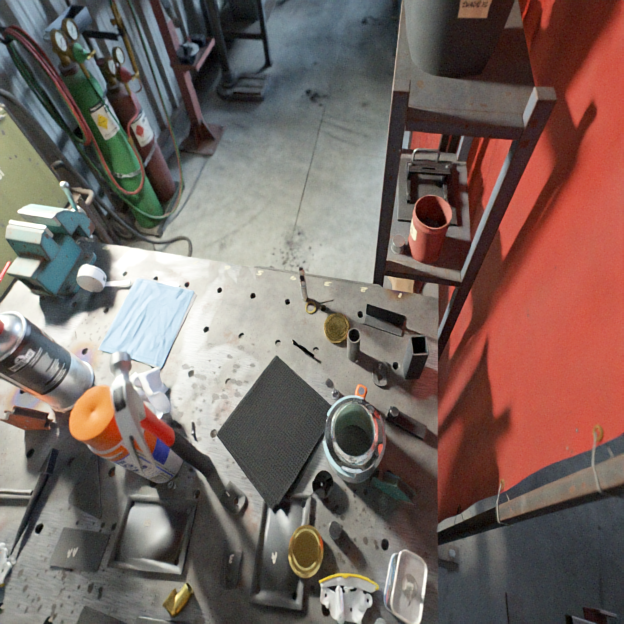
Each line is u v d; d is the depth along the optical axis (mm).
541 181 685
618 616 1289
